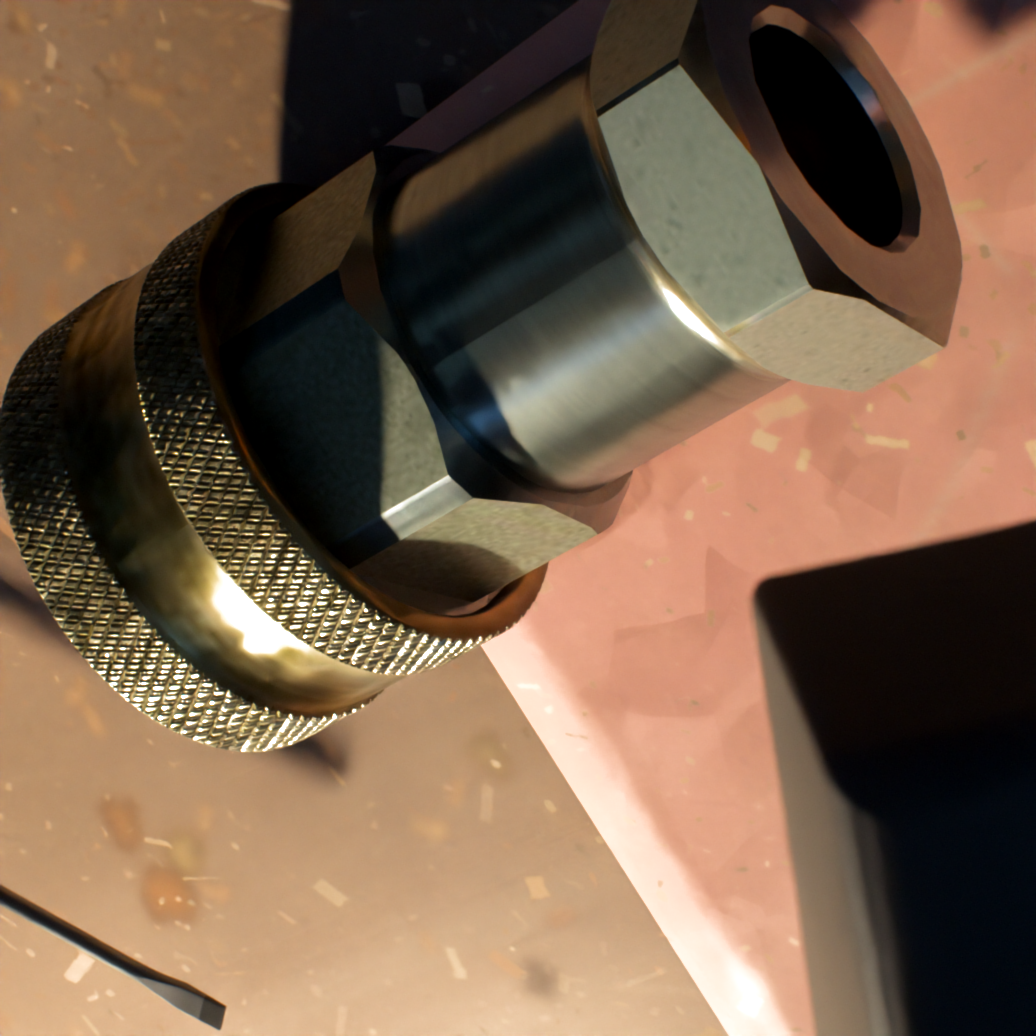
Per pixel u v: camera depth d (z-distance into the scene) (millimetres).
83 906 364
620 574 311
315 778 340
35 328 339
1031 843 57
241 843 348
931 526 291
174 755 349
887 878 58
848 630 62
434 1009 342
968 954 59
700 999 323
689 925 320
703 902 319
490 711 325
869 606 63
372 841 339
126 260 329
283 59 311
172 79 319
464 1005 340
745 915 316
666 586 308
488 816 330
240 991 356
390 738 333
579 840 325
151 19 318
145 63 320
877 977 59
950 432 287
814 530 298
